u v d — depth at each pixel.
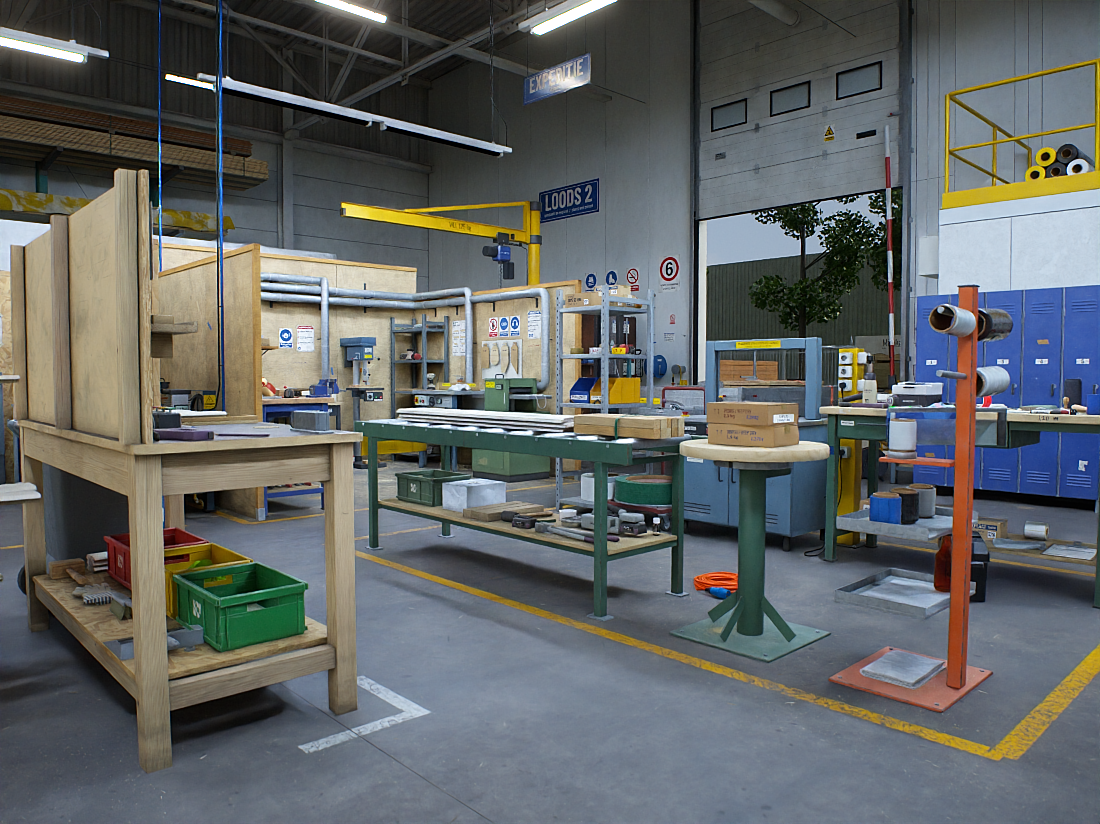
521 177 15.831
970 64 9.684
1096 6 8.666
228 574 2.789
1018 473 6.612
